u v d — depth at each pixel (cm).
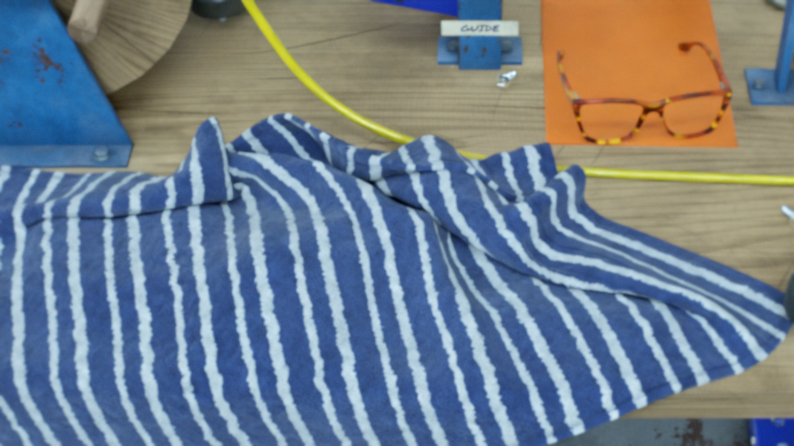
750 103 126.4
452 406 103.9
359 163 115.4
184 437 108.1
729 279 110.4
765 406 103.8
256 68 132.8
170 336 107.7
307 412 105.5
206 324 107.4
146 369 106.0
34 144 125.7
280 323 106.3
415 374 104.9
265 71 132.5
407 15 137.9
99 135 124.5
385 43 134.7
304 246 108.9
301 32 136.6
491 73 130.8
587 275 109.1
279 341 105.8
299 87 130.5
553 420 103.8
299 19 138.2
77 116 123.0
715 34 133.5
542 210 111.3
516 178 118.9
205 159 115.4
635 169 120.6
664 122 121.3
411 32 135.8
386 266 109.5
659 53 131.7
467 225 111.6
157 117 128.3
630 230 114.7
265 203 118.0
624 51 132.1
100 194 115.3
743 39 133.3
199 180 114.9
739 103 126.4
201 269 110.1
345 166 116.7
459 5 126.0
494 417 104.1
